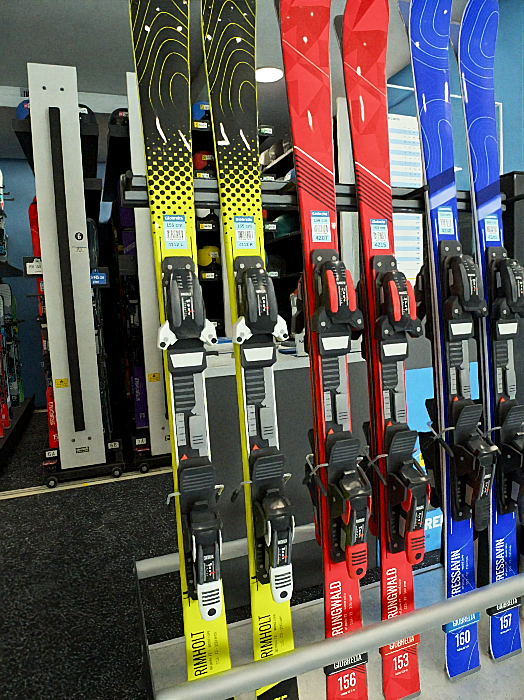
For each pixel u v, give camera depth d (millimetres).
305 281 899
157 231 811
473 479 948
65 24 2544
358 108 933
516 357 1123
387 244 951
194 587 810
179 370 796
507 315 990
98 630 1440
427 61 990
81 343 2611
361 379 1619
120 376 4918
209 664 851
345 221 3130
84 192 2786
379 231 945
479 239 1035
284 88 3162
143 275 2697
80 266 2571
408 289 892
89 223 2769
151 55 812
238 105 866
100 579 1714
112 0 2358
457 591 1029
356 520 838
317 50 902
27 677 1252
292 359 1530
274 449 858
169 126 821
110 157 3109
